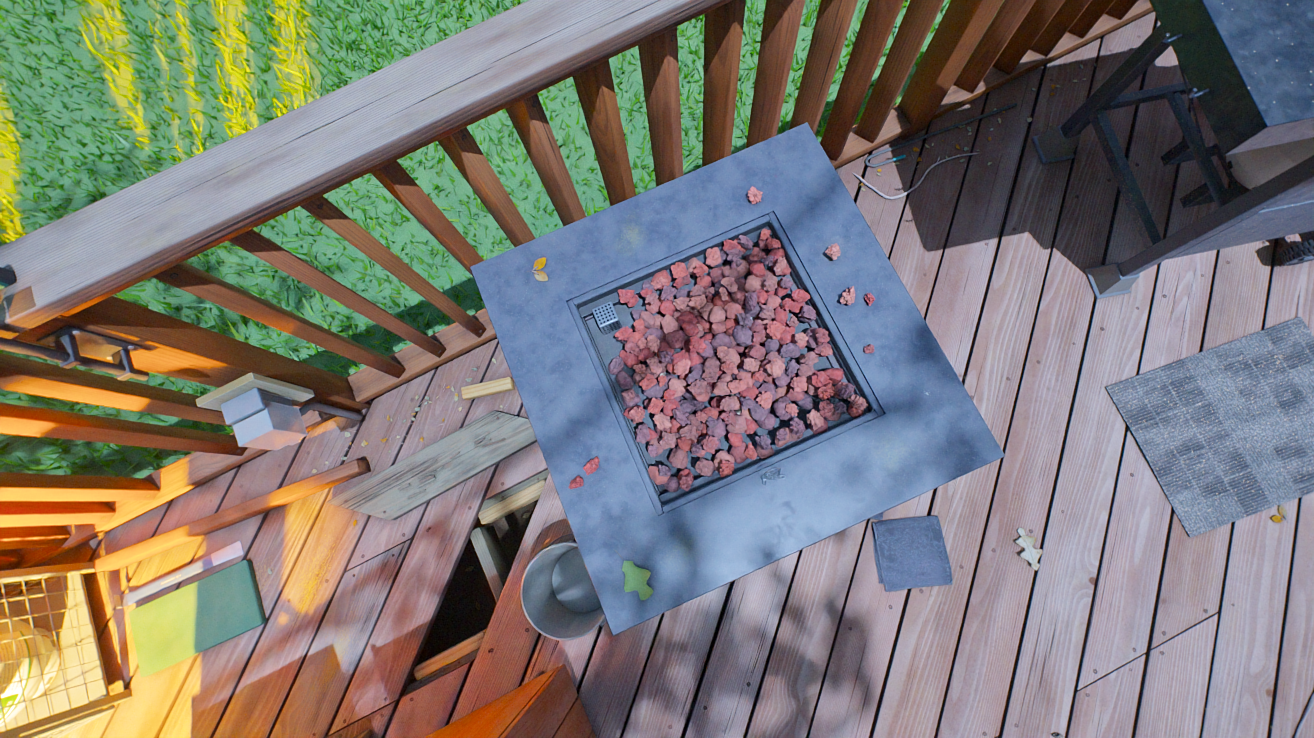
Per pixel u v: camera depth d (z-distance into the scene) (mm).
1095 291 1812
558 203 1425
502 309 1219
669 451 1186
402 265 1318
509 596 1721
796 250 1208
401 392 1891
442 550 1765
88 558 1830
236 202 922
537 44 955
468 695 1665
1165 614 1600
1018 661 1598
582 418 1154
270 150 940
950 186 1936
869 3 1332
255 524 1820
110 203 936
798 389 1118
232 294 1144
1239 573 1612
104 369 1051
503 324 1211
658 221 1243
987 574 1653
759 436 1133
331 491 1829
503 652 1687
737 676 1632
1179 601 1606
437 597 1734
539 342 1197
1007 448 1729
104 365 1048
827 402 1122
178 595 1757
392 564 1765
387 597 1756
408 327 1586
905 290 1173
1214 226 1422
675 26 1033
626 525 1100
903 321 1158
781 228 1228
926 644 1621
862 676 1612
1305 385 1708
